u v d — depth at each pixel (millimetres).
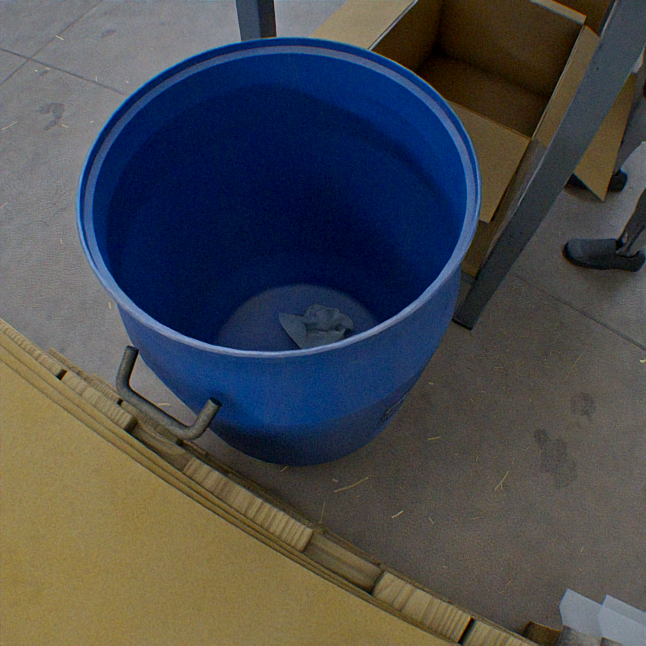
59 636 418
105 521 464
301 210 836
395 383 503
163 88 497
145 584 441
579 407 952
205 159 662
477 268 861
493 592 823
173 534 460
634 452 912
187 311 864
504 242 742
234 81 546
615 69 417
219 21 1420
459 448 927
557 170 572
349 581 476
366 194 744
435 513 882
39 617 424
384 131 597
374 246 849
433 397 966
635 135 969
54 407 509
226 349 369
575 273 1069
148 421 663
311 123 646
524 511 878
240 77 543
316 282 1042
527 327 1020
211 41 1380
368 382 467
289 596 438
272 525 478
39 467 484
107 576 443
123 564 448
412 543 863
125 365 474
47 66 1372
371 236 831
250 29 646
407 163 621
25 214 1148
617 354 994
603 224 1121
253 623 429
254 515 482
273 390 441
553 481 898
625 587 810
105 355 1005
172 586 441
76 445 493
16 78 1360
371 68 506
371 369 449
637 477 892
